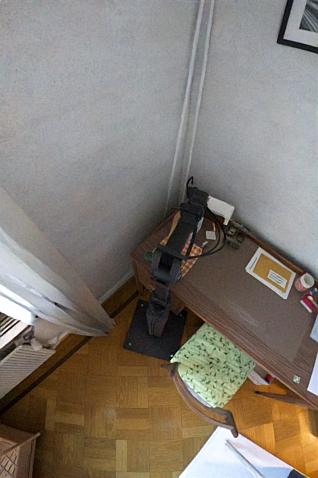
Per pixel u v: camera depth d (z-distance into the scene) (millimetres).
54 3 295
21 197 598
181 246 565
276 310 878
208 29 596
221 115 886
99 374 1299
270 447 886
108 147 768
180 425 1063
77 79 491
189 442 981
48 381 1233
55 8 305
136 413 1124
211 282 995
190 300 942
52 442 945
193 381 909
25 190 596
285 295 922
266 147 822
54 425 1027
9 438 784
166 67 693
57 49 388
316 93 512
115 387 1242
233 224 1195
